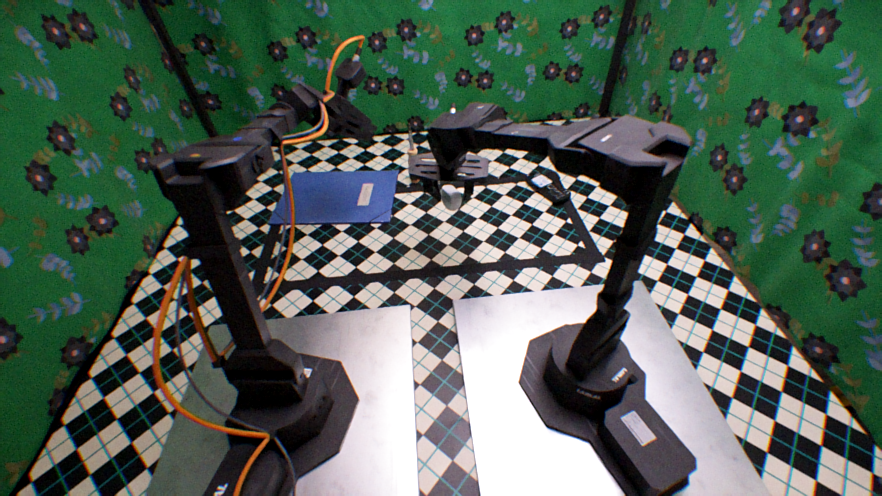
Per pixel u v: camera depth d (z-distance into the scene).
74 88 0.796
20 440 0.621
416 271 0.895
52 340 0.704
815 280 0.685
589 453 0.602
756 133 0.774
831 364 0.677
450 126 0.592
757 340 0.739
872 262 0.596
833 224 0.643
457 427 0.647
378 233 0.991
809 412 0.643
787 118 0.707
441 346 0.755
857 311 0.619
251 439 0.627
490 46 1.187
